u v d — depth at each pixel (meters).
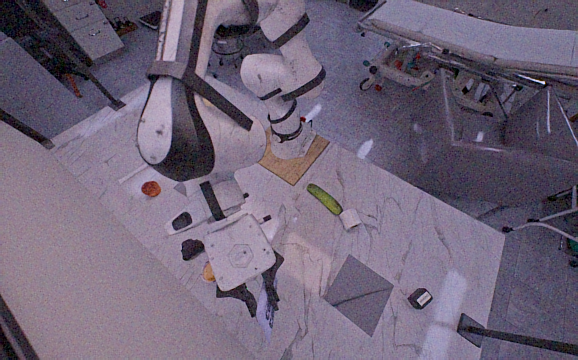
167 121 0.218
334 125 2.099
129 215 0.765
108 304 0.328
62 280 0.302
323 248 0.713
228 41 2.290
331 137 2.020
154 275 0.556
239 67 2.567
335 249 0.712
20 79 1.298
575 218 1.563
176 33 0.218
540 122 1.220
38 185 0.521
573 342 1.242
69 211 0.520
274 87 0.597
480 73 1.562
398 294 0.647
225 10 0.236
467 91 2.024
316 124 2.103
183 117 0.219
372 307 0.628
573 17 2.251
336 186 0.834
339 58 2.685
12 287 0.237
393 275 0.673
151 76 0.234
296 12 0.472
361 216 0.772
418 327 0.605
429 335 0.596
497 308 1.325
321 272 0.676
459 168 1.173
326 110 2.205
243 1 0.244
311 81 0.566
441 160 1.165
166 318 0.414
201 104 0.238
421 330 0.602
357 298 0.639
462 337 0.595
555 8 2.280
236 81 2.431
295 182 0.824
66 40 2.571
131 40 2.847
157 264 0.646
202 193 0.333
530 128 1.243
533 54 1.498
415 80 2.018
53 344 0.215
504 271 1.434
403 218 0.770
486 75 1.549
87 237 0.470
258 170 0.868
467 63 1.620
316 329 0.600
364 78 2.484
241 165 0.322
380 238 0.732
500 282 1.400
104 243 0.506
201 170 0.249
